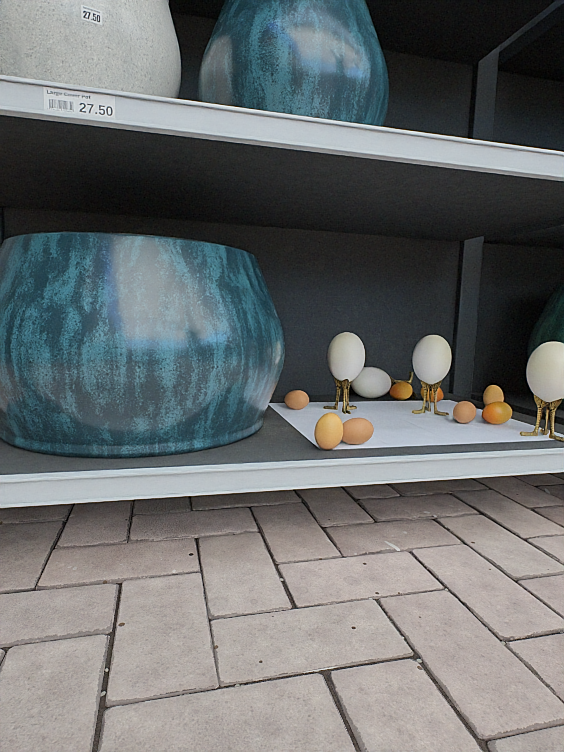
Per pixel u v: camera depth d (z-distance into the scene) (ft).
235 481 2.086
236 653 1.628
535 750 1.288
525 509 2.952
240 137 1.887
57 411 2.031
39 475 1.898
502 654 1.656
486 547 2.442
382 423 2.995
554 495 3.222
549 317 3.726
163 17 2.289
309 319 3.951
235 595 1.962
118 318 1.965
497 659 1.631
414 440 2.596
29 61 2.041
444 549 2.403
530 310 4.465
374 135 2.033
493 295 4.347
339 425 2.318
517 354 4.494
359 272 4.004
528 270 4.402
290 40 2.115
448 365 3.250
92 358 1.942
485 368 4.429
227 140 1.917
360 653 1.642
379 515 2.800
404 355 4.208
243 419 2.435
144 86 2.271
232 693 1.454
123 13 2.087
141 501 2.912
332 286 3.962
